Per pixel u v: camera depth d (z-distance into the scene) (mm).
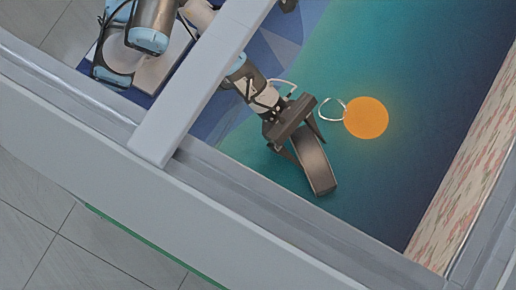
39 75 637
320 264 570
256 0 629
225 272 1131
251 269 865
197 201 604
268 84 1385
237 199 588
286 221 591
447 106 1606
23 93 622
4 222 2287
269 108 1343
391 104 1610
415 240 1406
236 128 1599
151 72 1627
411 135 1586
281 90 1626
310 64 1645
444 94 1616
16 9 2540
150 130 592
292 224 590
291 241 576
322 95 1620
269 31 1674
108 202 1185
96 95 620
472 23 1673
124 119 622
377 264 578
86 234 2270
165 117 595
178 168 598
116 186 872
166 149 586
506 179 589
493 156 985
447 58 1644
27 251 2256
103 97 619
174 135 590
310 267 588
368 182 1554
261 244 624
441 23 1674
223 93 1626
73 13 2527
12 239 2269
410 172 1559
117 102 618
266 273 813
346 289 590
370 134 1588
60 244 2261
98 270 2233
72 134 671
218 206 587
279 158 1575
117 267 2235
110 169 749
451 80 1626
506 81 1349
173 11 1252
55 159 1026
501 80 1458
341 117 1602
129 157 602
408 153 1573
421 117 1599
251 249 692
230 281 1254
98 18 1669
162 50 1248
